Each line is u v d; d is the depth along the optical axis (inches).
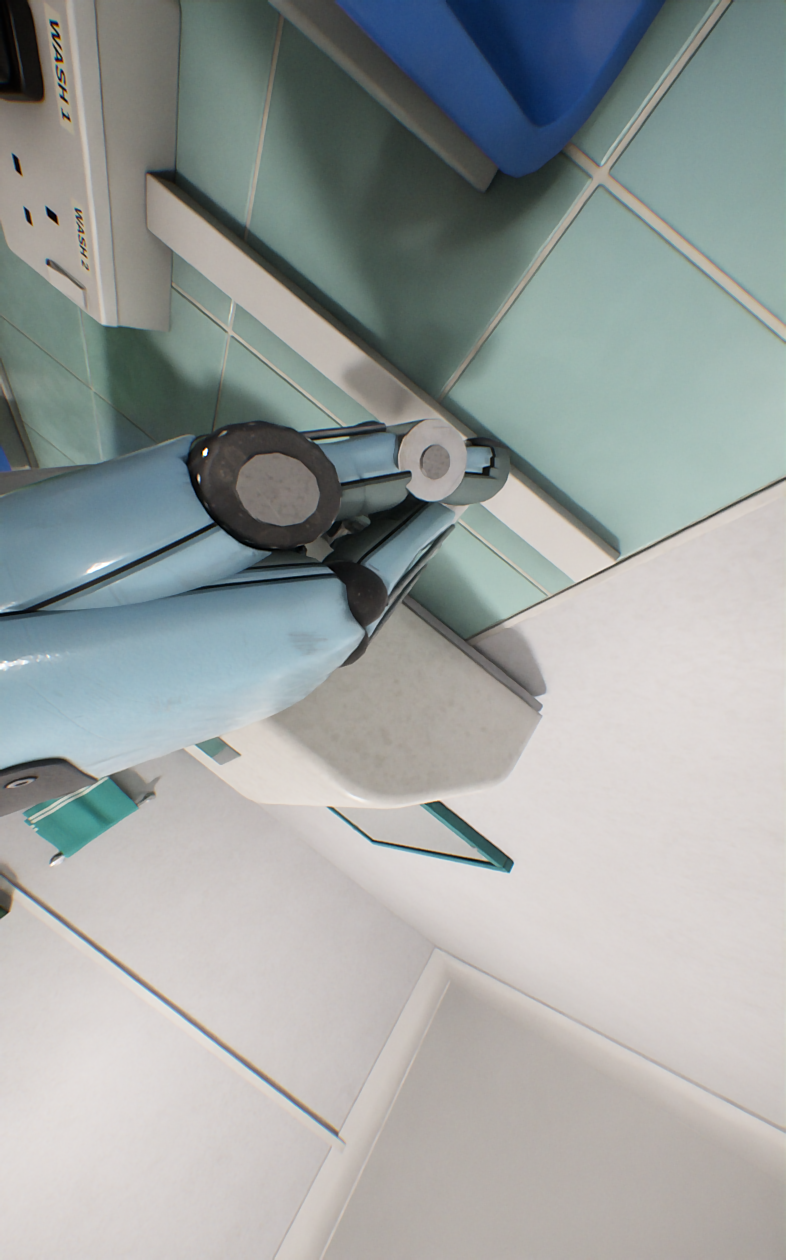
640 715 10.89
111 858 54.57
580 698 11.65
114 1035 46.18
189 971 52.02
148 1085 45.33
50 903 49.58
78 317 11.59
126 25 5.86
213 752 12.48
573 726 12.62
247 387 10.08
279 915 59.87
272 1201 44.90
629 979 26.13
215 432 2.02
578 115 4.44
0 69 5.97
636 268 5.36
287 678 2.72
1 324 13.83
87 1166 40.67
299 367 8.96
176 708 2.19
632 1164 35.07
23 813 51.03
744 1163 31.60
